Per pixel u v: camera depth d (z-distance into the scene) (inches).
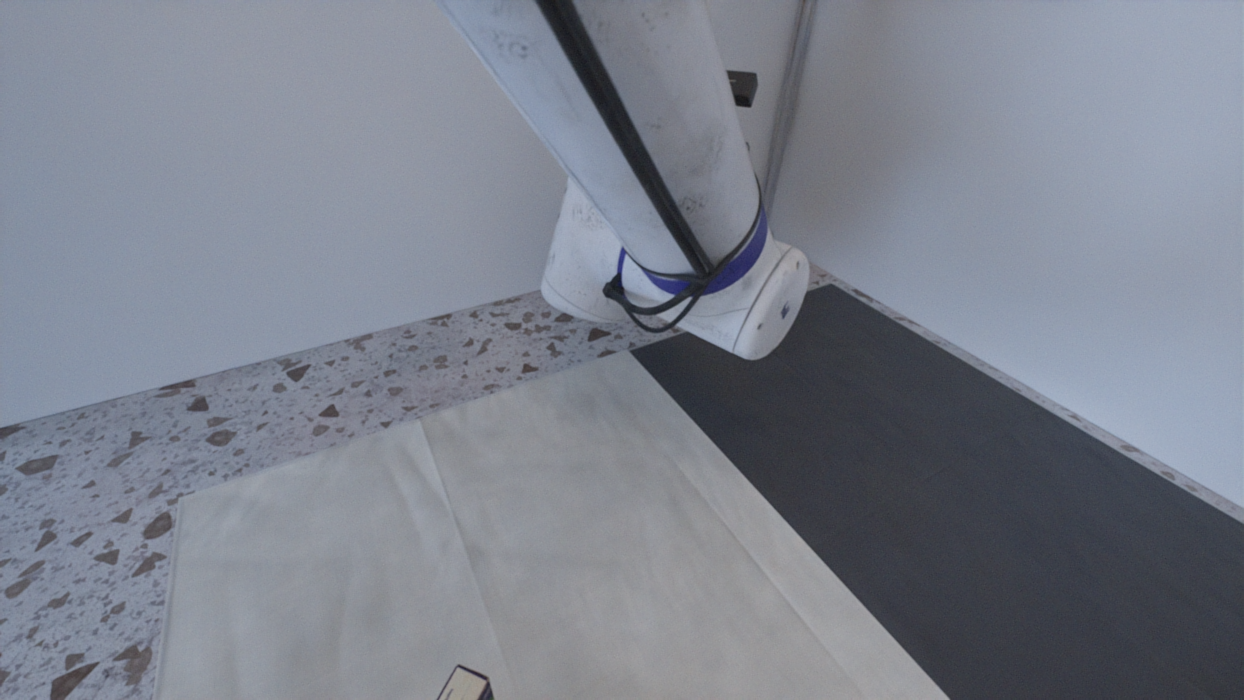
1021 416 26.54
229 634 17.43
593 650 17.24
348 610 18.11
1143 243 22.77
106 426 24.69
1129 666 17.32
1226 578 19.88
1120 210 23.12
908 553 20.31
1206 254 21.24
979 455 24.40
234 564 19.36
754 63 34.02
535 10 6.84
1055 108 24.09
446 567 19.41
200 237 24.22
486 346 30.21
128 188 22.07
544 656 17.06
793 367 29.25
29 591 18.51
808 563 19.87
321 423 25.11
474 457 23.60
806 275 16.87
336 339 30.09
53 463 22.92
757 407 26.61
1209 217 20.89
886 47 29.97
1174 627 18.37
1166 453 24.13
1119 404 25.13
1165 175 21.62
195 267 24.77
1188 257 21.71
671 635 17.67
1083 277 24.94
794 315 17.76
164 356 26.18
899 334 32.05
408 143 26.38
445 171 28.02
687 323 17.18
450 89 26.00
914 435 25.31
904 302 33.44
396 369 28.40
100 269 23.08
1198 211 21.10
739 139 10.98
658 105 8.59
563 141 9.27
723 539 20.59
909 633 17.93
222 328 26.79
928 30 27.81
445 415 25.66
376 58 23.83
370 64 23.84
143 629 17.55
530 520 21.07
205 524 20.65
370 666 16.74
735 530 20.92
